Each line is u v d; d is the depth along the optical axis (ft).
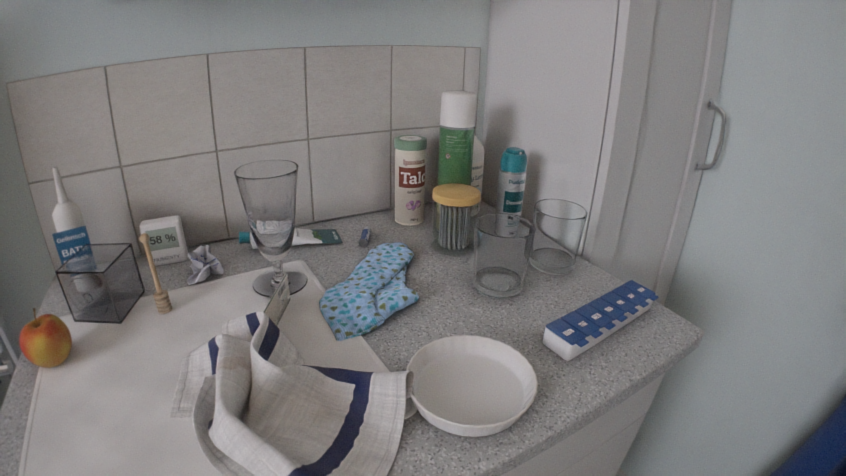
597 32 1.885
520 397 1.299
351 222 2.547
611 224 2.219
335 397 1.284
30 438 0.970
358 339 1.571
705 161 2.580
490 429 1.134
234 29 1.913
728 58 2.265
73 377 1.237
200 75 1.899
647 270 2.705
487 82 2.717
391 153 2.590
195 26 1.815
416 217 2.517
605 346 1.545
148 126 1.863
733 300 2.536
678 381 3.014
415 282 1.959
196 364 1.351
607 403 1.307
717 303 2.652
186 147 1.997
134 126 1.828
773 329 2.282
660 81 2.038
